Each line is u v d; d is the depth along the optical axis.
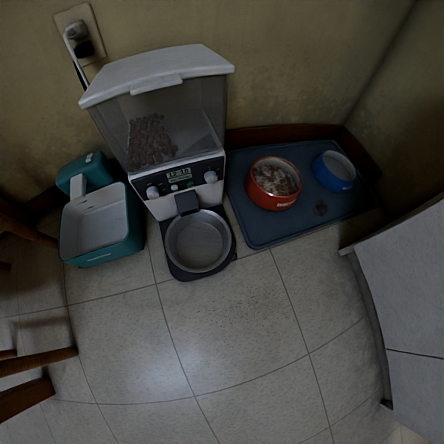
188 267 0.360
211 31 0.200
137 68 0.142
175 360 0.328
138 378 0.300
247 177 0.474
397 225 0.233
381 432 0.207
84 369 0.282
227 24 0.189
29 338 0.273
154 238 0.431
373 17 0.134
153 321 0.358
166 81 0.128
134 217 0.388
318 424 0.258
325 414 0.271
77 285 0.366
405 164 0.374
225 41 0.228
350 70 0.313
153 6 0.120
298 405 0.289
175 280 0.398
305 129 0.546
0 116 0.124
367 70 0.303
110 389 0.274
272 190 0.490
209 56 0.157
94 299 0.360
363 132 0.492
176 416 0.268
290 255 0.437
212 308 0.380
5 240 0.374
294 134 0.561
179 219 0.393
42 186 0.355
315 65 0.306
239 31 0.209
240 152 0.551
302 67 0.313
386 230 0.261
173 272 0.389
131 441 0.211
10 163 0.221
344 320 0.377
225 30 0.202
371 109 0.408
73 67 0.156
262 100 0.407
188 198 0.356
